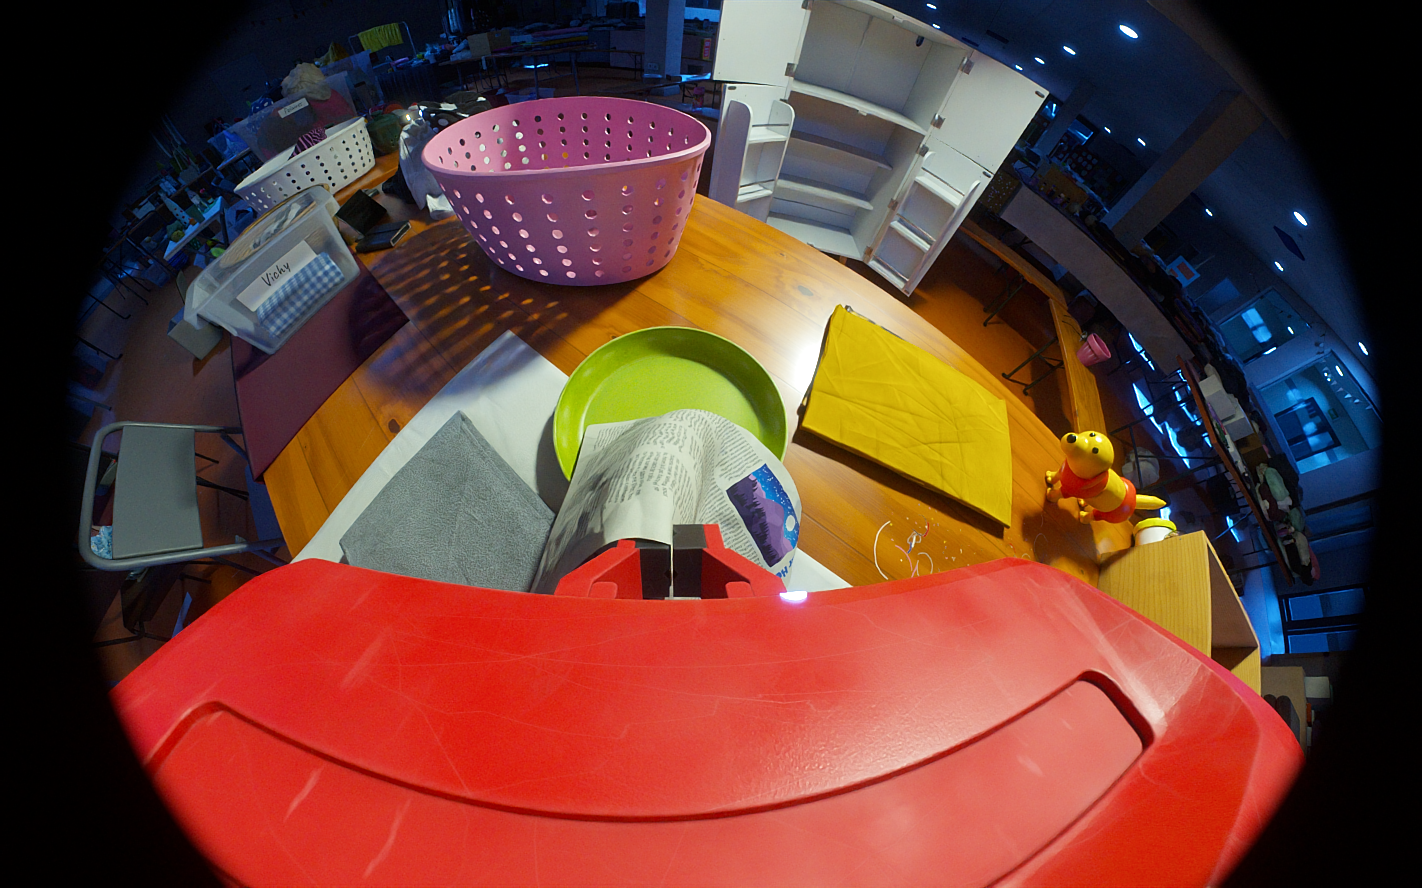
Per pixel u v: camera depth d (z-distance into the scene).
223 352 0.915
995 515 0.314
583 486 0.197
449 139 0.275
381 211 0.408
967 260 2.130
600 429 0.290
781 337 0.380
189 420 0.715
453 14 1.844
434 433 0.277
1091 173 6.005
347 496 0.233
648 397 0.319
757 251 0.446
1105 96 2.604
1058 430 1.523
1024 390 1.551
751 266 0.428
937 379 0.375
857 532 0.301
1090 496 0.291
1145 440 1.803
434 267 0.368
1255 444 0.693
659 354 0.339
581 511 0.148
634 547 0.089
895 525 0.309
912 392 0.358
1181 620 0.172
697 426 0.218
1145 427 1.892
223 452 0.740
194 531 0.222
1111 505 0.286
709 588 0.090
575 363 0.330
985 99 0.635
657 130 0.343
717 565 0.086
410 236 0.395
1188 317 1.204
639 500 0.106
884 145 1.127
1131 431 1.467
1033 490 0.357
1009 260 1.341
